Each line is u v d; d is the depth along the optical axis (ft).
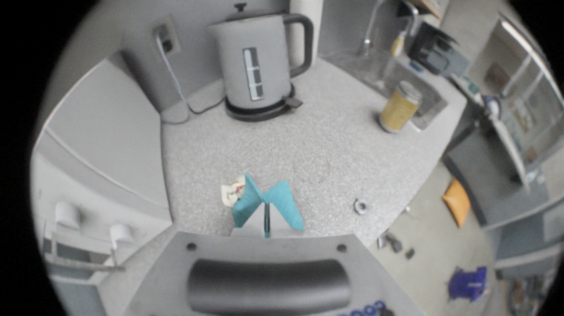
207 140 0.953
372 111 1.170
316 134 1.010
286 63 0.824
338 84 1.309
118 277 0.422
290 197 0.766
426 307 2.558
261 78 0.773
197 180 0.826
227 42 0.543
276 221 0.403
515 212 1.734
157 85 0.852
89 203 0.167
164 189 0.718
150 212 0.497
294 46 1.183
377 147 1.003
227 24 0.449
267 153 0.927
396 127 0.988
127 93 0.465
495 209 2.752
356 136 1.029
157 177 0.685
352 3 1.073
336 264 0.182
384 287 0.173
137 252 0.568
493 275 2.427
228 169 0.869
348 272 0.211
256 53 0.626
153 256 0.588
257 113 1.006
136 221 0.421
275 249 0.256
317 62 1.513
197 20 0.622
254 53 0.622
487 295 2.027
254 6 0.782
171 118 1.055
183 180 0.818
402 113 0.861
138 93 0.618
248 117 0.977
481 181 3.257
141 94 0.667
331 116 1.096
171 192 0.777
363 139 1.022
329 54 1.657
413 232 3.617
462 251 3.249
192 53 0.868
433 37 1.486
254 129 1.004
